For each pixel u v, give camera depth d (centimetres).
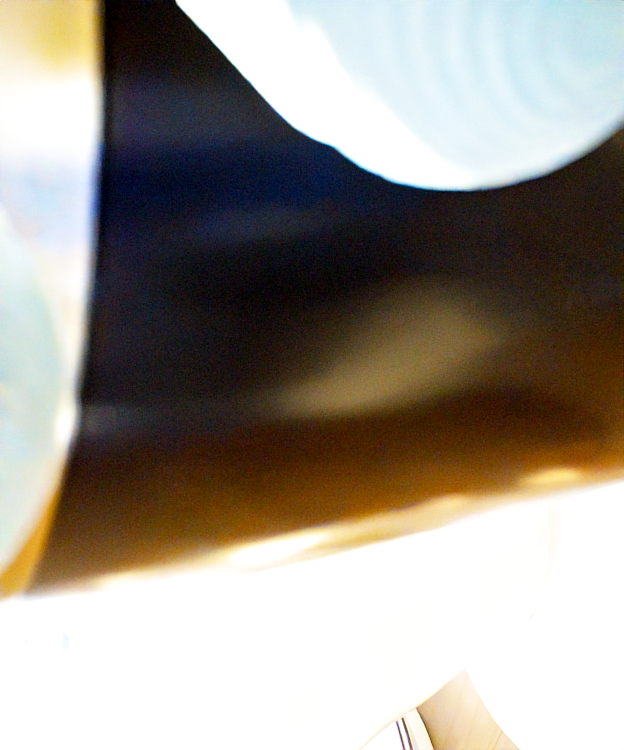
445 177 5.1
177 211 9.7
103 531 11.0
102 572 11.6
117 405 10.2
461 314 11.0
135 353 10.0
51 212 9.3
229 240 9.9
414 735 36.6
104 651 31.0
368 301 10.6
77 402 10.0
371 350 10.8
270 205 9.9
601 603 27.6
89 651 31.1
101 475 10.5
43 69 9.1
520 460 12.5
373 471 11.7
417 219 10.4
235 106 9.6
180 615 31.0
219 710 29.8
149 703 30.3
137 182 9.5
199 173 9.6
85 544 11.1
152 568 11.8
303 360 10.6
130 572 11.8
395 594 24.8
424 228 10.5
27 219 9.3
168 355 10.1
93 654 31.1
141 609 31.2
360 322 10.6
